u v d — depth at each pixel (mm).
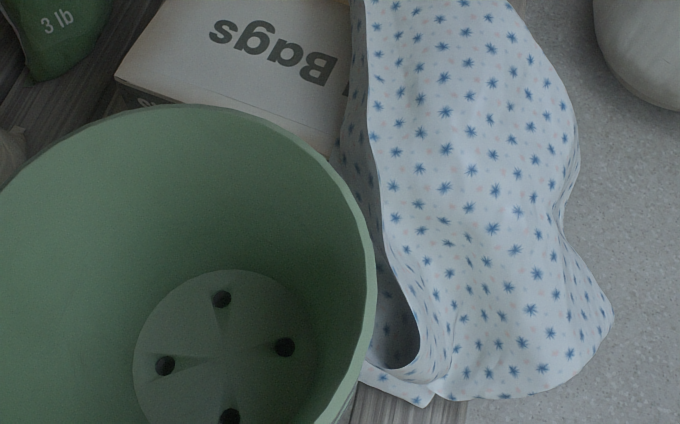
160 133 236
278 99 344
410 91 332
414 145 321
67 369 250
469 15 341
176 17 368
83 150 226
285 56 358
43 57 467
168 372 344
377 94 339
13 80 501
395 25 361
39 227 229
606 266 691
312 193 236
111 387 284
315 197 235
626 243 704
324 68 355
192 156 250
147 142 238
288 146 225
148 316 327
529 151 328
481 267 328
